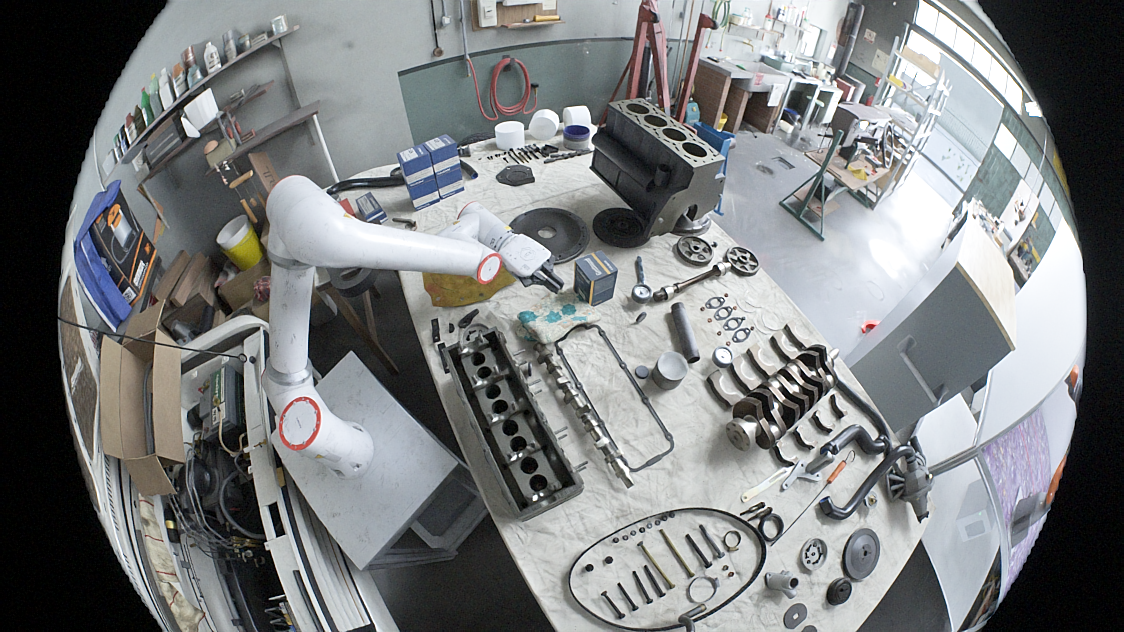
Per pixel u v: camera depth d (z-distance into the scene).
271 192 0.453
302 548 0.601
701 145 0.949
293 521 0.636
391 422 0.772
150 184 0.971
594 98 2.776
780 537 0.638
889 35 2.810
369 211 1.160
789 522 0.660
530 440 0.673
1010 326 0.483
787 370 0.806
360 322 1.320
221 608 0.537
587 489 0.726
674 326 0.982
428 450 0.741
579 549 0.647
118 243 0.621
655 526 0.677
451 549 1.126
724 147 1.100
